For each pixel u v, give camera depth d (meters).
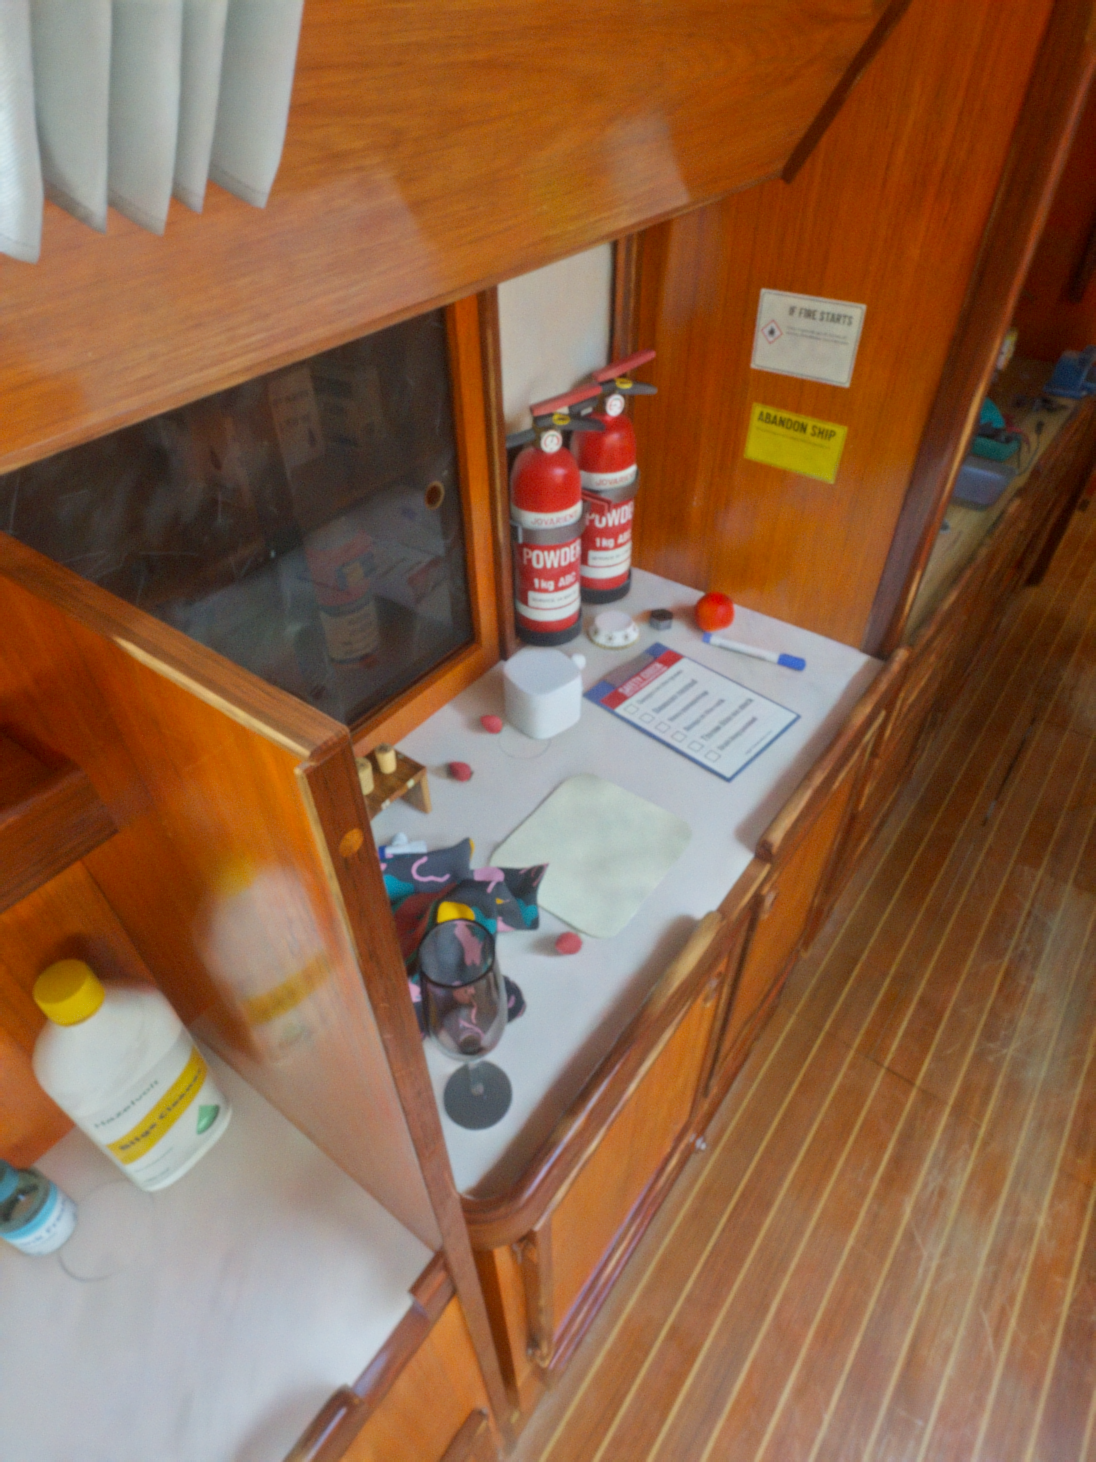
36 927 0.587
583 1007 0.748
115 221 0.331
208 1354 0.582
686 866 0.862
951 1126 1.538
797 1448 1.211
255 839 0.325
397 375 0.919
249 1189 0.660
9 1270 0.622
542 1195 0.629
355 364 0.892
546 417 0.931
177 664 0.271
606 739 1.003
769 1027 1.685
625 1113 0.803
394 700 0.987
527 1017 0.742
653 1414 1.242
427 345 0.868
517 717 1.005
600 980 0.768
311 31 0.331
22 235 0.225
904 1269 1.373
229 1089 0.719
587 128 0.532
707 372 1.038
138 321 0.379
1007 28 0.705
